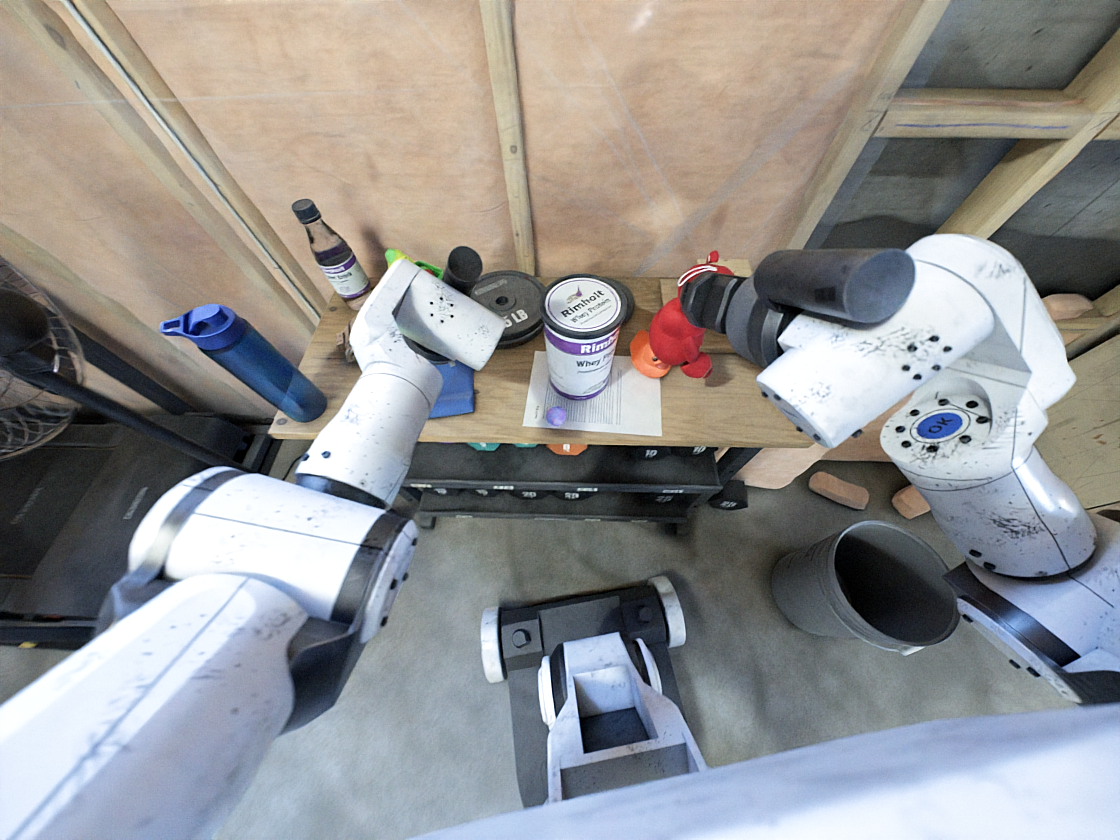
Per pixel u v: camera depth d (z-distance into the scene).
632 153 0.657
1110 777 0.055
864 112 0.586
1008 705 1.066
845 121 0.624
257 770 1.042
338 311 0.817
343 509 0.227
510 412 0.679
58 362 0.686
